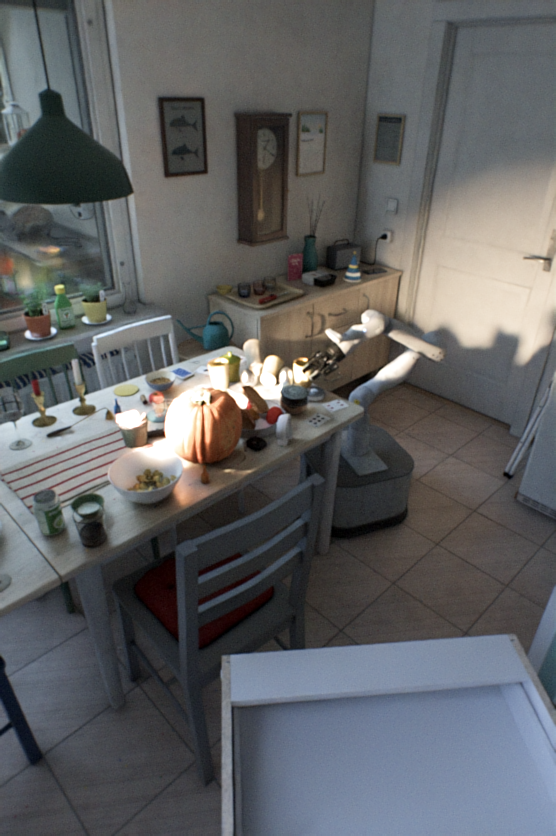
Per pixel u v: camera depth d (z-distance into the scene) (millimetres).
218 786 1620
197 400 1677
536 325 3066
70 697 1843
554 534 2580
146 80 2305
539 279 2967
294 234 3255
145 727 1763
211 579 1247
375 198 3434
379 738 1045
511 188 2909
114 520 1509
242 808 939
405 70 3014
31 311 2329
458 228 3197
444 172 3136
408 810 942
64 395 2492
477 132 2933
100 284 2472
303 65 2836
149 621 1569
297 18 2703
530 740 1026
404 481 2483
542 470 2547
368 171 3402
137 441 1786
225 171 2750
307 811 937
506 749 1033
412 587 2285
